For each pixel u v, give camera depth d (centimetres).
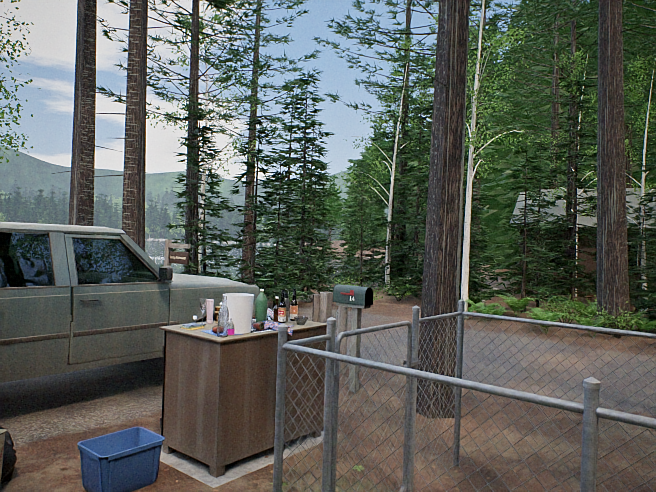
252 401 419.4
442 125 557.7
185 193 1413.7
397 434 499.5
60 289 512.0
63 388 610.8
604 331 363.9
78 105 1176.1
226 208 1358.5
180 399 423.2
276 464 269.9
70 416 517.8
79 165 1168.4
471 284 1583.6
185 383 419.4
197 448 408.0
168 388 434.0
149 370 706.8
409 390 369.3
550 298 1415.0
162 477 393.1
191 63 1534.7
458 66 555.2
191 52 1504.1
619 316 1148.0
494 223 3027.7
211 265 1737.5
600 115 1200.0
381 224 2238.4
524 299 1381.5
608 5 1191.6
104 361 550.9
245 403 413.8
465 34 555.7
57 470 398.7
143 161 974.5
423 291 576.4
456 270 558.0
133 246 585.9
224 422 398.0
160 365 736.5
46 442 451.3
